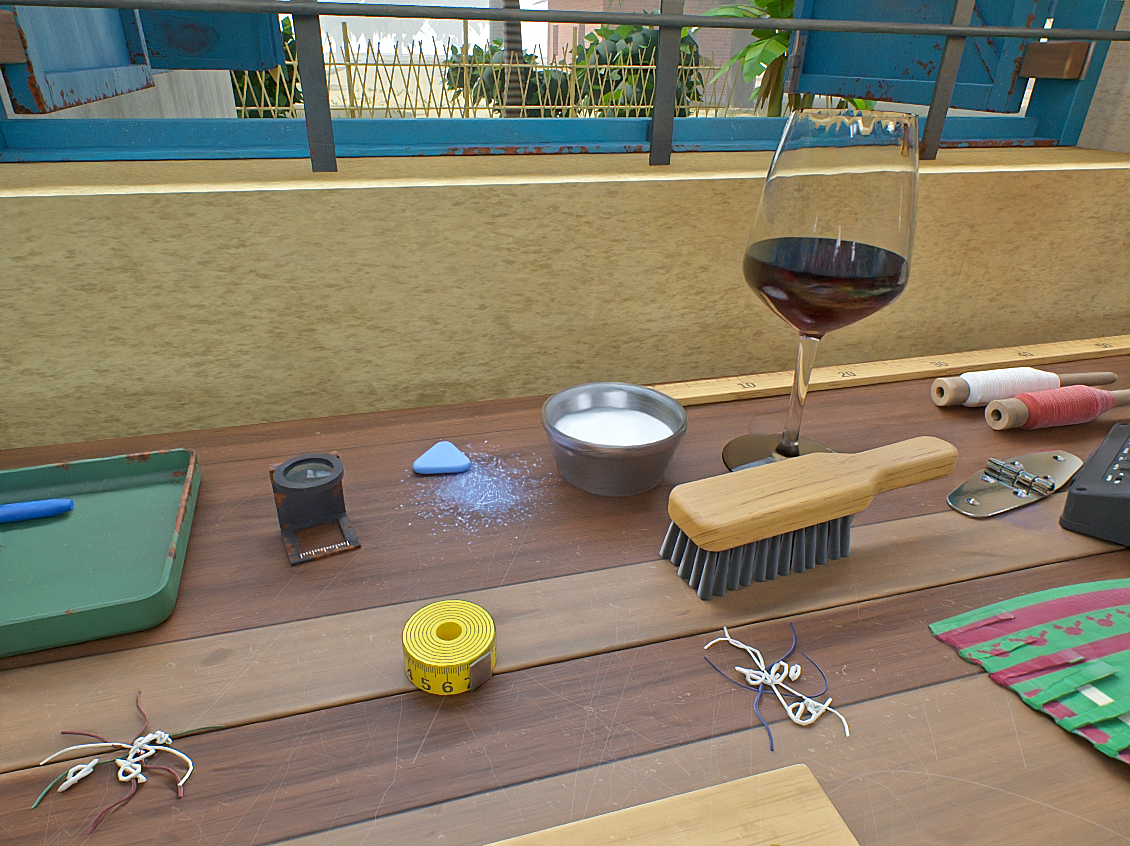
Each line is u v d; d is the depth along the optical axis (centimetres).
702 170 63.7
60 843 25.0
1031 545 41.4
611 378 65.7
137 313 52.2
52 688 30.9
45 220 48.0
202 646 33.3
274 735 29.0
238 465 47.7
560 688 31.5
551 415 48.0
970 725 30.1
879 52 115.2
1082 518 42.1
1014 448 51.8
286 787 27.0
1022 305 75.3
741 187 60.6
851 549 40.8
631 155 72.3
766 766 28.2
